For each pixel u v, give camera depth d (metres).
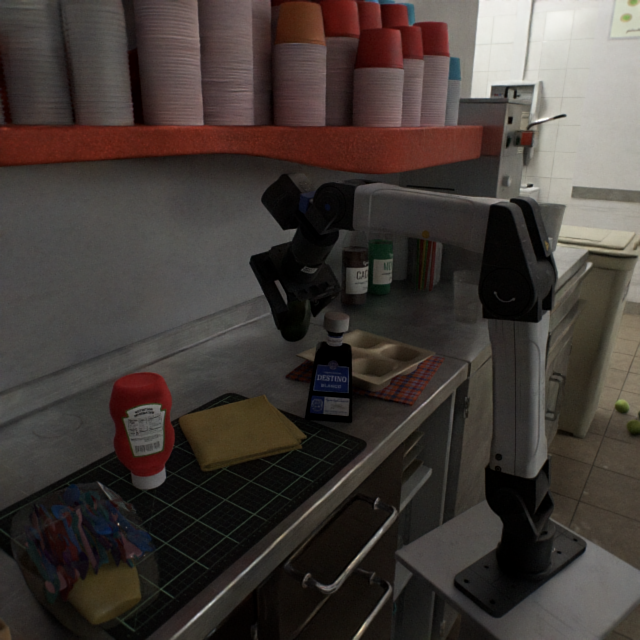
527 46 4.410
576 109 4.342
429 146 1.212
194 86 0.918
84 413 0.969
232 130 0.943
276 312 0.858
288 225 0.813
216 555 0.656
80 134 0.730
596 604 0.689
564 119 4.406
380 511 0.949
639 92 4.092
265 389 1.065
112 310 1.092
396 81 1.085
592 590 0.710
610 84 4.177
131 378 0.743
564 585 0.717
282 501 0.750
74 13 0.920
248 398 1.022
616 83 4.155
